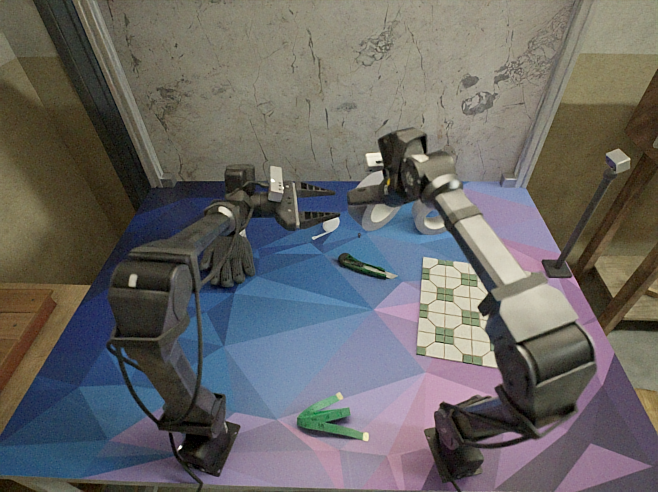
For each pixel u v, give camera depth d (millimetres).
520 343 390
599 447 712
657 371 1763
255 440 735
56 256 1708
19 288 1102
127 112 1150
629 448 709
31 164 1561
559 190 1800
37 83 1547
